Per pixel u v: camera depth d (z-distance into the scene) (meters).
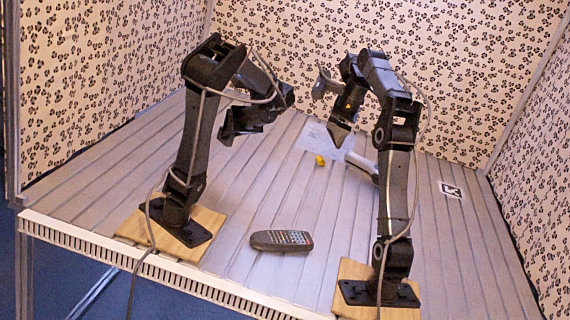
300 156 1.655
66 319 1.541
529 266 1.360
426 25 1.784
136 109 1.603
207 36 1.971
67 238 1.032
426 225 1.459
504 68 1.794
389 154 1.062
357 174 1.648
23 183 1.112
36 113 1.080
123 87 1.443
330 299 1.053
